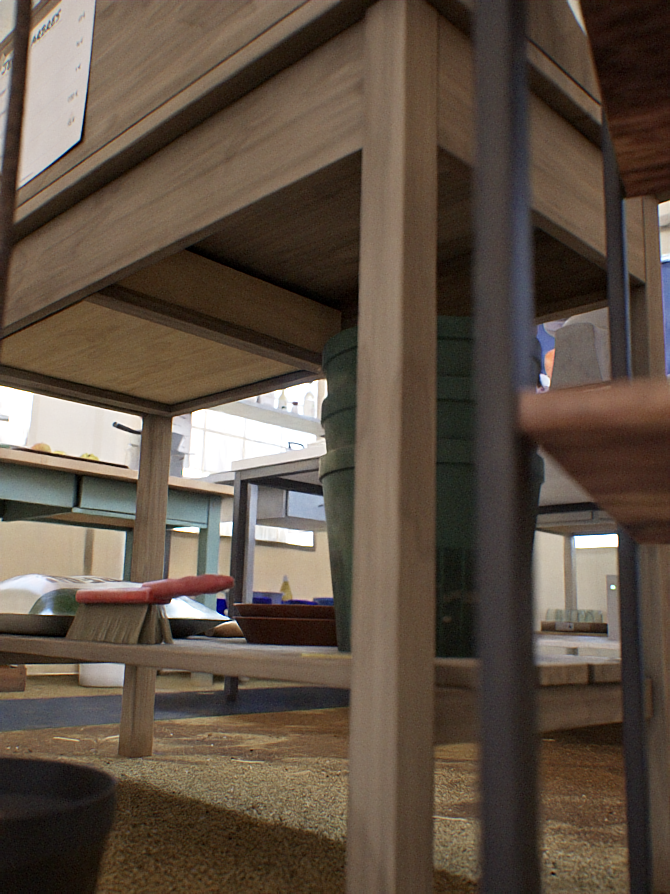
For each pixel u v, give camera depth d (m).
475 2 0.340
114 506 2.963
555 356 1.945
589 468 0.371
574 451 0.336
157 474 1.649
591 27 0.544
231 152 0.841
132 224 0.962
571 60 0.842
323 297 1.366
